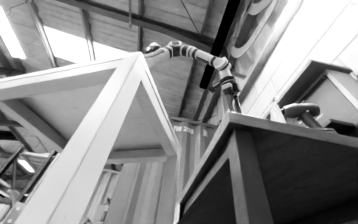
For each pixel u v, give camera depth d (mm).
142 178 2196
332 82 816
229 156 436
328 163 523
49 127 584
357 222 733
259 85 1788
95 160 216
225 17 1574
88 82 393
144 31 4895
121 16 4248
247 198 327
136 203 1989
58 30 5512
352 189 626
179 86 5919
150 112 446
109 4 4606
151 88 427
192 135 2832
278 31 1543
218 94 3876
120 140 615
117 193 1986
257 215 309
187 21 4469
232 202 825
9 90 433
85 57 6044
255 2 2587
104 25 5036
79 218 185
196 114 5853
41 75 431
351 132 680
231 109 710
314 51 1149
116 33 5150
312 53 1162
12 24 5774
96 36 5372
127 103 305
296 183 633
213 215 1000
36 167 3560
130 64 348
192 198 749
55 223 160
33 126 536
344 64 931
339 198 689
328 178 586
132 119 528
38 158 3230
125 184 2070
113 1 4531
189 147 2655
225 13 1556
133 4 4494
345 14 985
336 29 1021
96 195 4251
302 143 466
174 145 568
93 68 385
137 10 4543
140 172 2222
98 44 5567
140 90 397
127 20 4281
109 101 270
